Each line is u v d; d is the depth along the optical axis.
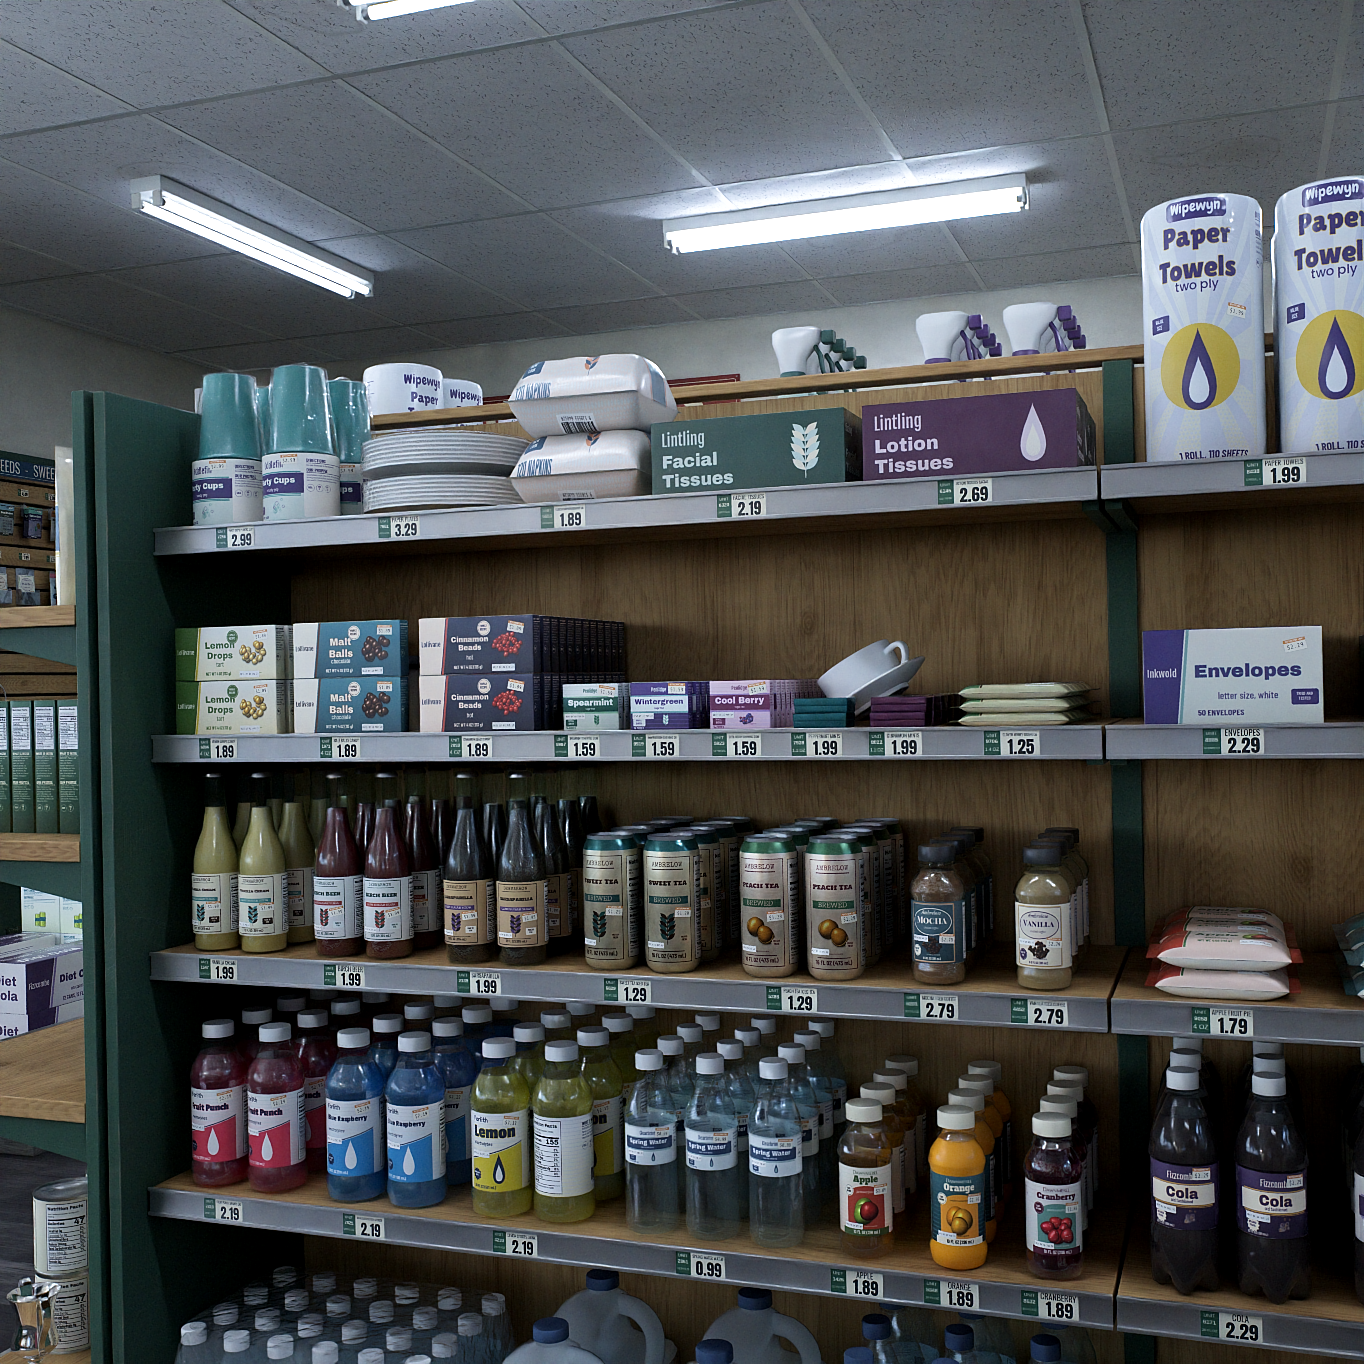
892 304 6.400
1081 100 4.209
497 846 1.915
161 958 1.972
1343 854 1.799
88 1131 1.927
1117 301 6.091
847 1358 1.634
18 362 6.238
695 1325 2.077
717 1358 1.715
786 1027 2.032
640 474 1.810
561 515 1.802
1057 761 1.910
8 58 3.780
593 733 1.773
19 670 6.163
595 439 1.840
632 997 1.748
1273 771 1.825
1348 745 1.502
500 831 1.924
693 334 6.702
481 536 1.964
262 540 1.945
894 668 1.742
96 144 4.382
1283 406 1.587
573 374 1.839
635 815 2.104
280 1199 1.909
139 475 1.980
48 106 4.093
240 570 2.176
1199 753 1.550
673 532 1.966
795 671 2.026
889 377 1.972
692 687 1.779
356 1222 1.860
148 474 1.997
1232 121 4.394
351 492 2.057
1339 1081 1.801
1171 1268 1.558
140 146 4.406
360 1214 1.854
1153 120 4.373
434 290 6.069
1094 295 6.121
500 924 1.830
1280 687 1.539
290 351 7.101
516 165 4.635
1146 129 4.444
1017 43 3.820
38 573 6.272
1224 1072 1.845
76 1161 3.727
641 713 1.775
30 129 4.253
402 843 1.903
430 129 4.321
